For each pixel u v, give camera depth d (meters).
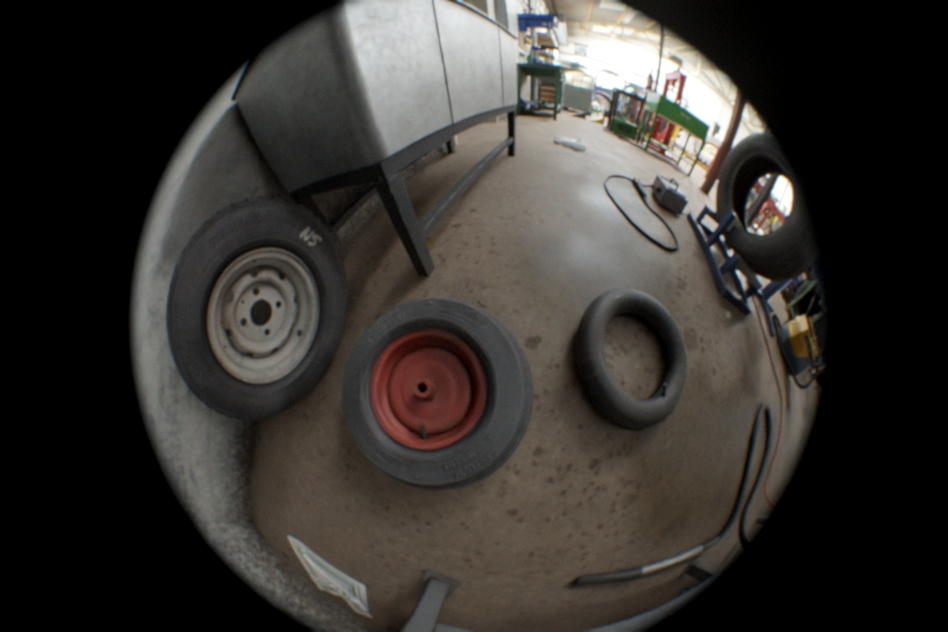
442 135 0.336
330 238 0.348
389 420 0.330
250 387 0.212
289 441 0.360
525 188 0.724
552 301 0.487
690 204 0.755
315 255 0.319
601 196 0.697
